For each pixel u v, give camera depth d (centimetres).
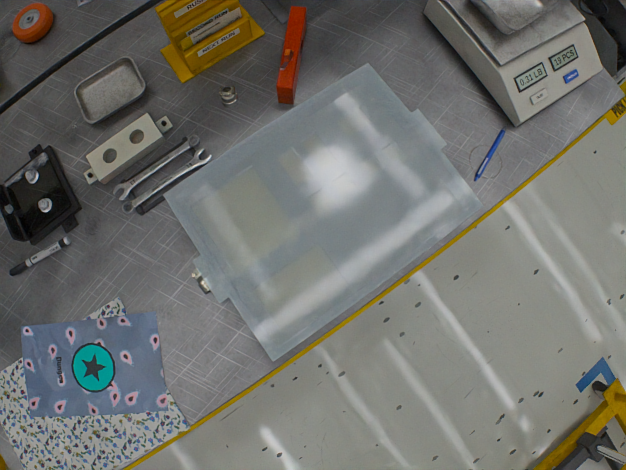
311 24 77.9
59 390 64.3
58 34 77.6
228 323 67.4
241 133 73.4
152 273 68.7
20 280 67.9
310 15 78.3
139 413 64.1
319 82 75.4
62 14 78.6
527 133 74.3
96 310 67.3
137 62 76.1
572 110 75.6
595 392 149.1
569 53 70.9
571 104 75.8
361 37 77.4
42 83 75.3
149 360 65.7
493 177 72.5
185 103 74.4
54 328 66.3
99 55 76.4
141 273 68.6
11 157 72.3
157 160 71.7
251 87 75.1
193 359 66.2
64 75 75.6
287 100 73.1
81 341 66.0
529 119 74.9
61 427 63.1
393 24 78.2
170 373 65.7
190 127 73.5
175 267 68.9
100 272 68.5
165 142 73.0
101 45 76.9
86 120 71.4
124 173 71.8
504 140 73.9
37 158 70.4
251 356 66.4
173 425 63.9
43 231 68.5
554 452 136.8
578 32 71.0
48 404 63.7
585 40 71.7
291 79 68.7
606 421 135.7
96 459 62.3
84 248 69.2
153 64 76.0
